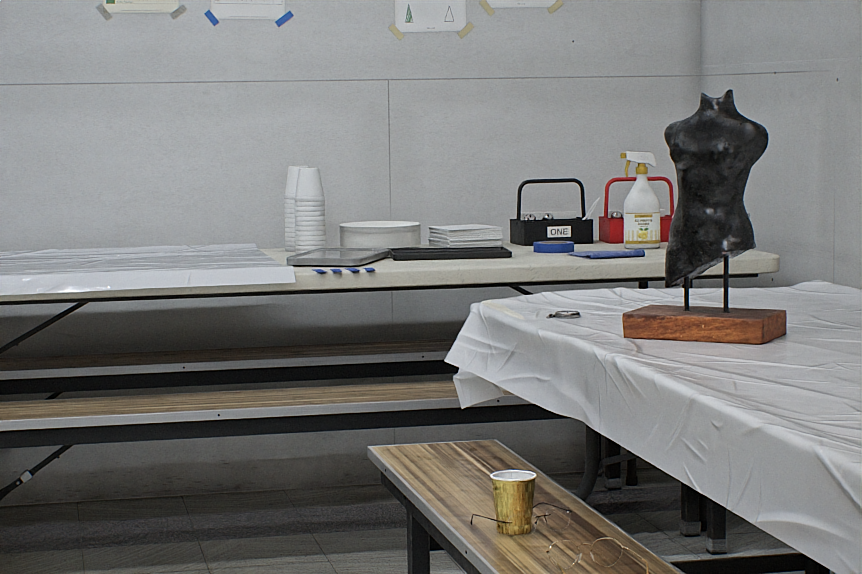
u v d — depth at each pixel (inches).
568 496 131.49
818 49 188.27
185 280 175.10
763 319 122.06
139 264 188.63
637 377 109.23
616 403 115.05
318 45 211.91
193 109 209.63
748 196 208.35
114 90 207.56
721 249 123.87
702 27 220.74
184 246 205.59
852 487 80.66
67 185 207.51
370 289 181.34
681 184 125.49
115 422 168.08
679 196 126.25
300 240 197.14
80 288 172.71
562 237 206.27
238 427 171.24
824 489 84.05
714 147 123.02
